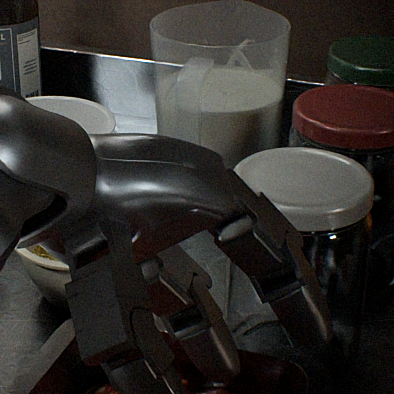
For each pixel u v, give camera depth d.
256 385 0.553
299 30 0.902
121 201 0.411
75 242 0.425
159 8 0.957
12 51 0.906
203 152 0.442
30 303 0.689
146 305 0.412
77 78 0.986
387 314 0.657
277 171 0.577
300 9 0.893
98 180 0.407
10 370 0.622
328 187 0.556
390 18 0.859
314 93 0.680
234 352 0.504
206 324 0.498
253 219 0.457
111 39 0.995
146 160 0.419
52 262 0.642
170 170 0.422
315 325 0.468
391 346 0.625
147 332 0.405
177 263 0.497
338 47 0.763
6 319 0.673
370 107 0.655
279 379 0.545
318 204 0.539
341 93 0.679
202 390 0.564
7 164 0.366
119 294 0.402
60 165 0.384
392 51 0.751
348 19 0.877
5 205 0.352
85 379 0.581
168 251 0.495
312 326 0.469
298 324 0.471
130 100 0.970
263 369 0.548
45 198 0.381
